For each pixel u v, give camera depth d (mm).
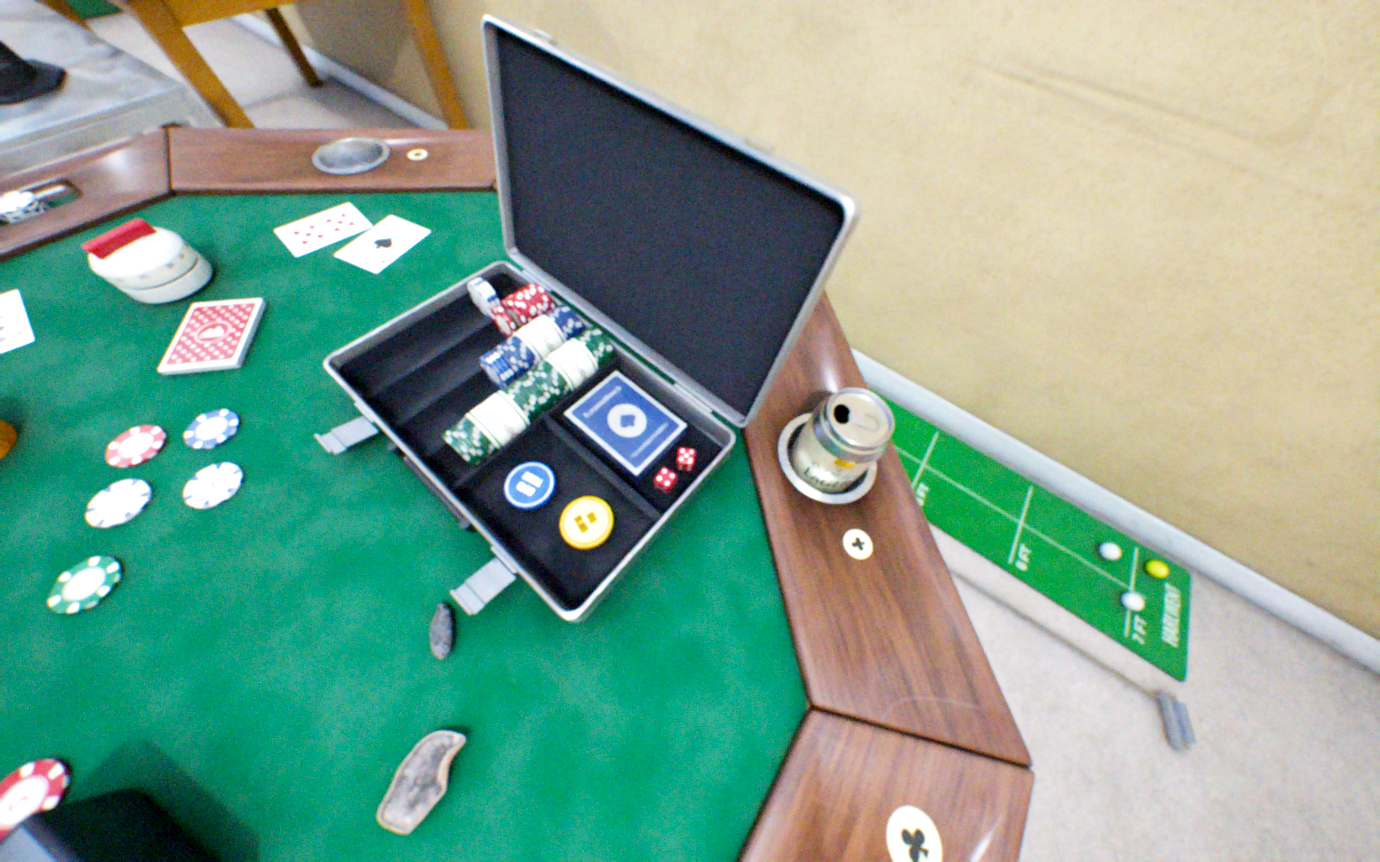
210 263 471
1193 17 600
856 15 813
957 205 930
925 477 1252
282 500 346
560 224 395
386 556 331
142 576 311
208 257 475
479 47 1446
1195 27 605
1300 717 1010
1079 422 1102
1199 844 872
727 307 325
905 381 1330
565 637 313
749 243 286
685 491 340
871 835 263
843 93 913
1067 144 763
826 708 297
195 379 396
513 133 372
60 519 326
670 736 288
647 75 1152
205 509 338
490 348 431
